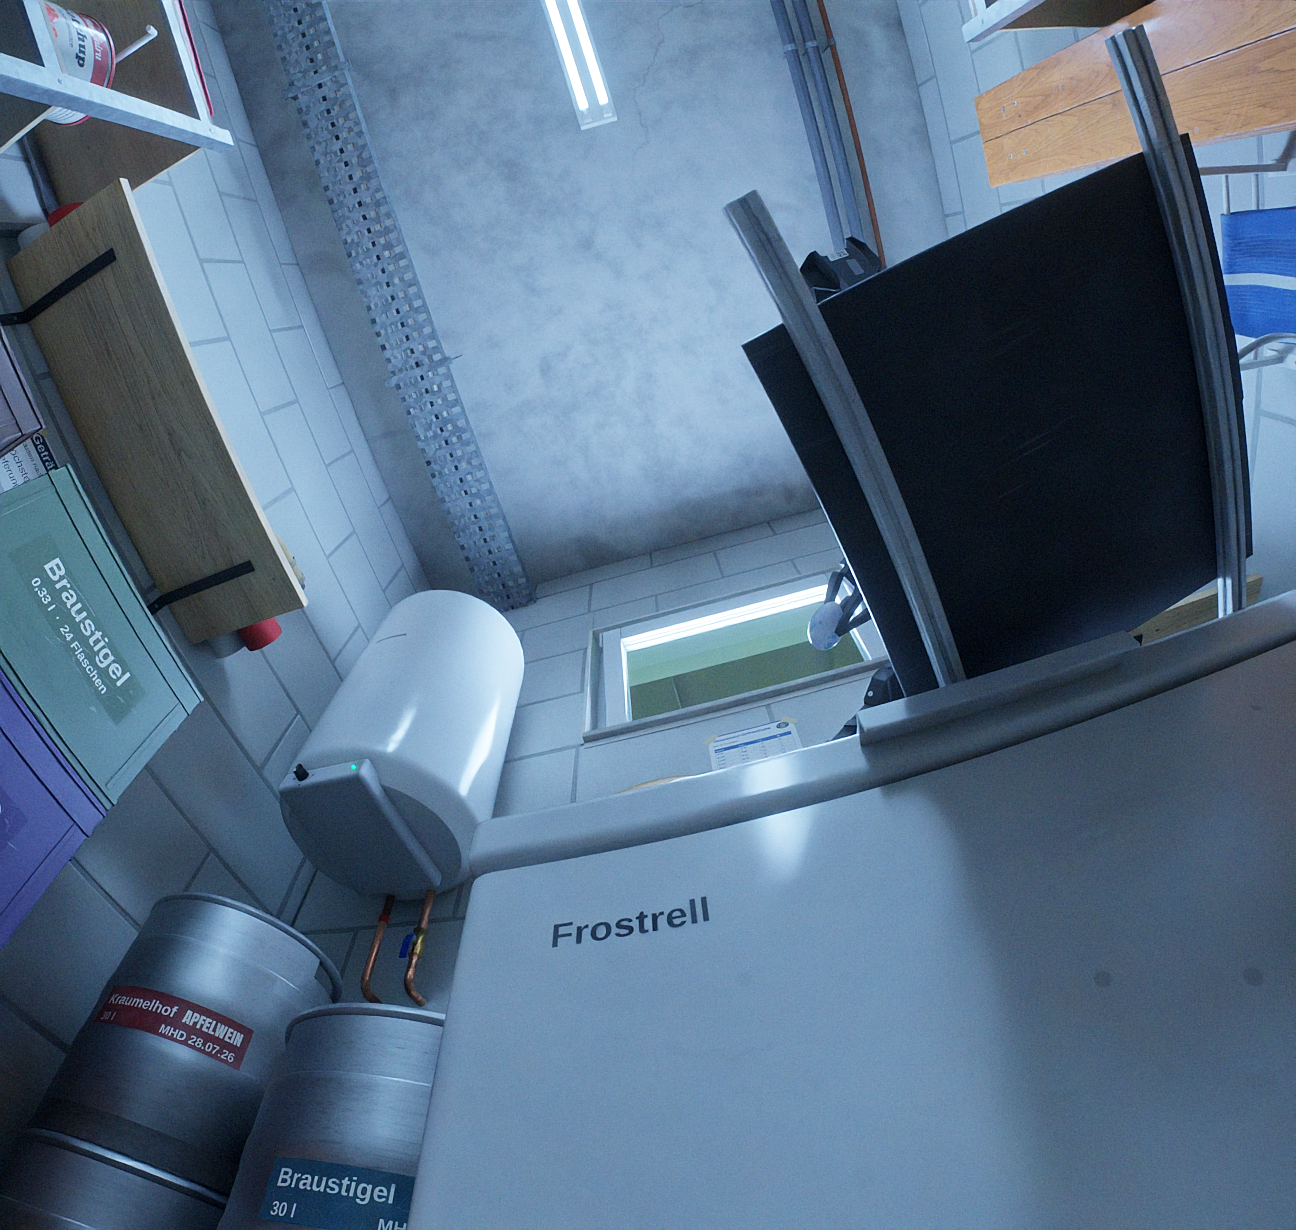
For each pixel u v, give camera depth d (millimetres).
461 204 1971
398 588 2364
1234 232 753
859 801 429
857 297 360
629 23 1683
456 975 393
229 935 774
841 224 2024
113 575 727
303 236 1981
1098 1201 175
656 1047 312
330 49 1662
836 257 659
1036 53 1170
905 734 466
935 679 497
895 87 1774
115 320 905
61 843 549
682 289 2141
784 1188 228
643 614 2166
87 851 839
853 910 355
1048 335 367
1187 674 415
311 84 1567
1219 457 390
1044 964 280
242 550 1131
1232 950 238
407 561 2500
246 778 1303
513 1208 244
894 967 313
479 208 1981
